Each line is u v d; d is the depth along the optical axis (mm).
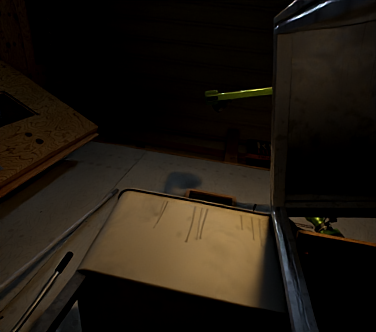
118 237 699
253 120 3517
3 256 1256
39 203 1658
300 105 694
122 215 775
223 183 2141
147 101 3669
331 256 887
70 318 1021
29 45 2437
